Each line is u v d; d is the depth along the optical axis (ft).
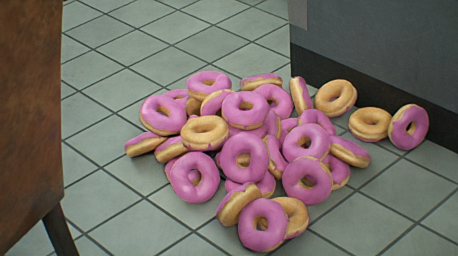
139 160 6.069
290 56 6.815
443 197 5.502
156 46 7.508
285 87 6.787
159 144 5.903
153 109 5.894
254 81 6.437
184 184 5.525
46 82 3.722
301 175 5.426
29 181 3.871
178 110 5.942
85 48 7.566
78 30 7.881
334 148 5.674
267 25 7.716
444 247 5.098
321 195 5.407
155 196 5.708
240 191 5.189
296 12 6.534
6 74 3.422
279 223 5.073
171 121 5.838
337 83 6.392
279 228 5.064
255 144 5.461
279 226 5.067
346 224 5.346
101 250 5.277
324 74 6.601
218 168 5.932
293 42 6.721
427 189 5.585
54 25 3.624
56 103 3.864
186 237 5.338
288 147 5.681
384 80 6.142
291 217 5.254
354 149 5.626
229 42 7.484
